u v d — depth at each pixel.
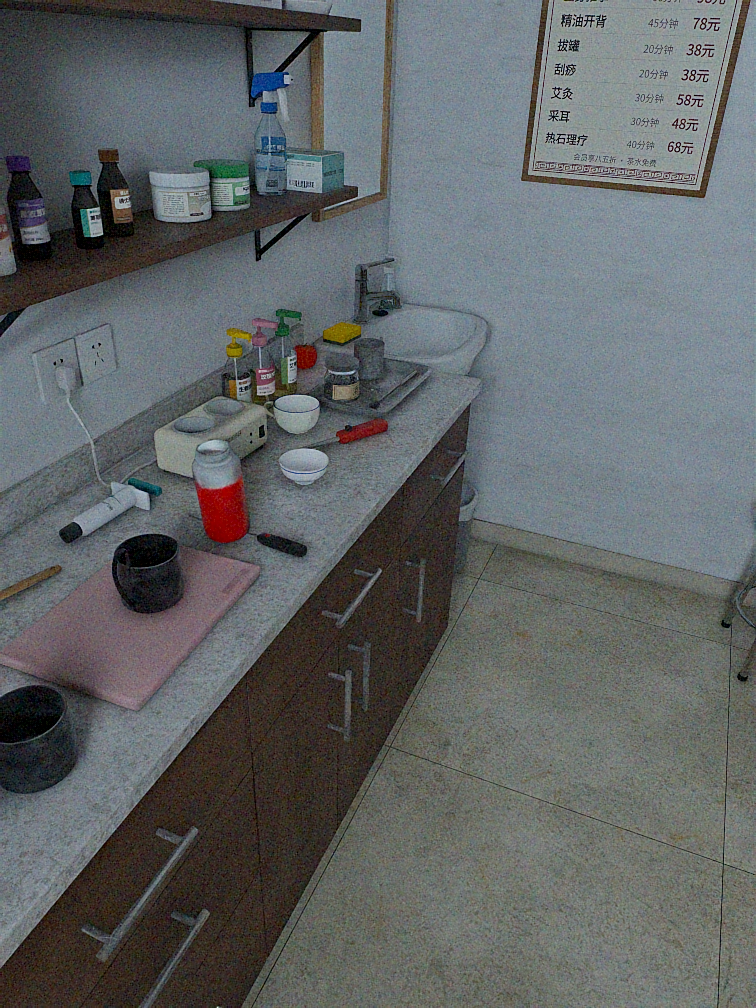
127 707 0.888
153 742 0.851
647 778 1.882
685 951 1.515
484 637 2.321
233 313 1.684
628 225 2.120
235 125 1.534
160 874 0.856
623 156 2.034
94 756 0.831
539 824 1.759
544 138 2.089
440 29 2.079
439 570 1.971
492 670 2.198
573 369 2.370
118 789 0.795
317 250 1.983
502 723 2.024
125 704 0.887
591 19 1.921
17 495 1.200
